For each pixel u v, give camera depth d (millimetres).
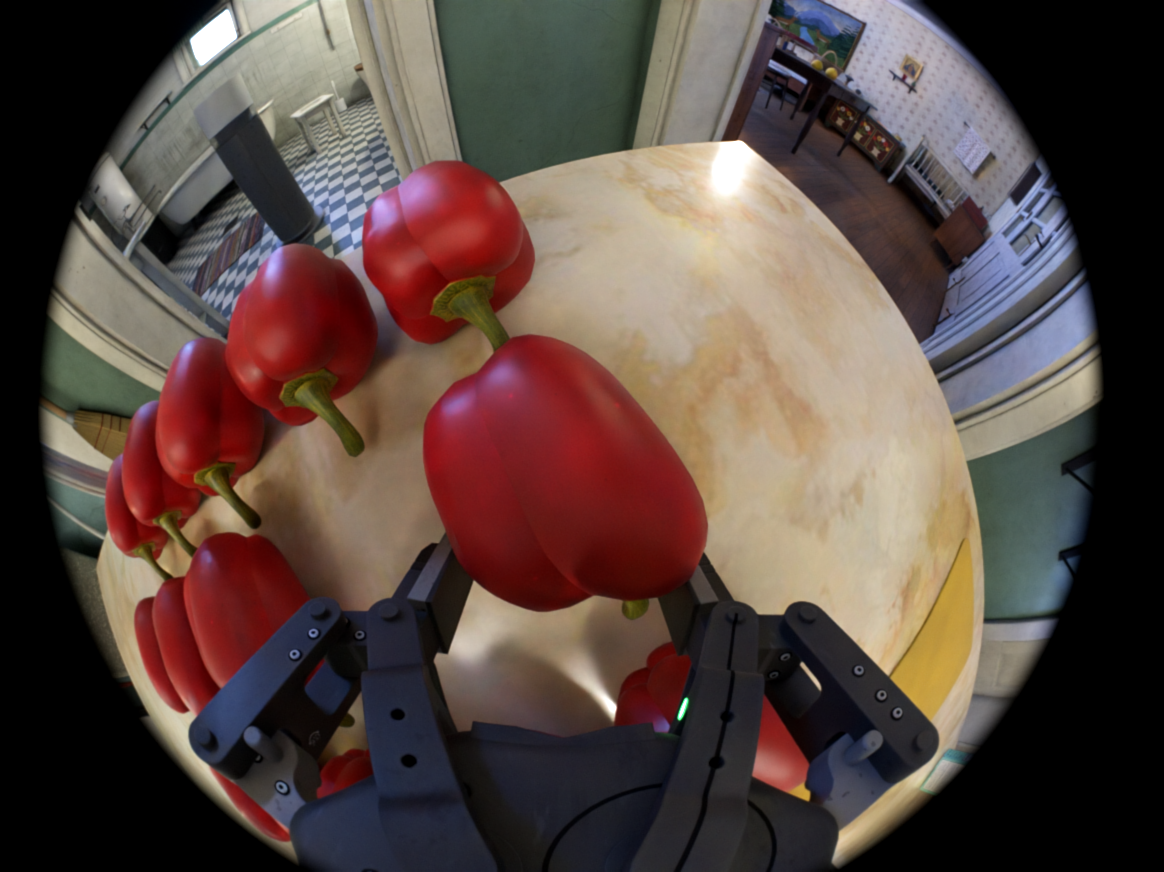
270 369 83
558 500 66
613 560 62
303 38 733
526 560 67
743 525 133
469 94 443
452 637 74
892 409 156
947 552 121
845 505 136
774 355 161
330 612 51
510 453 73
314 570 115
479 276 114
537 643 114
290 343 81
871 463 144
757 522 133
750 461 142
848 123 1861
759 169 229
